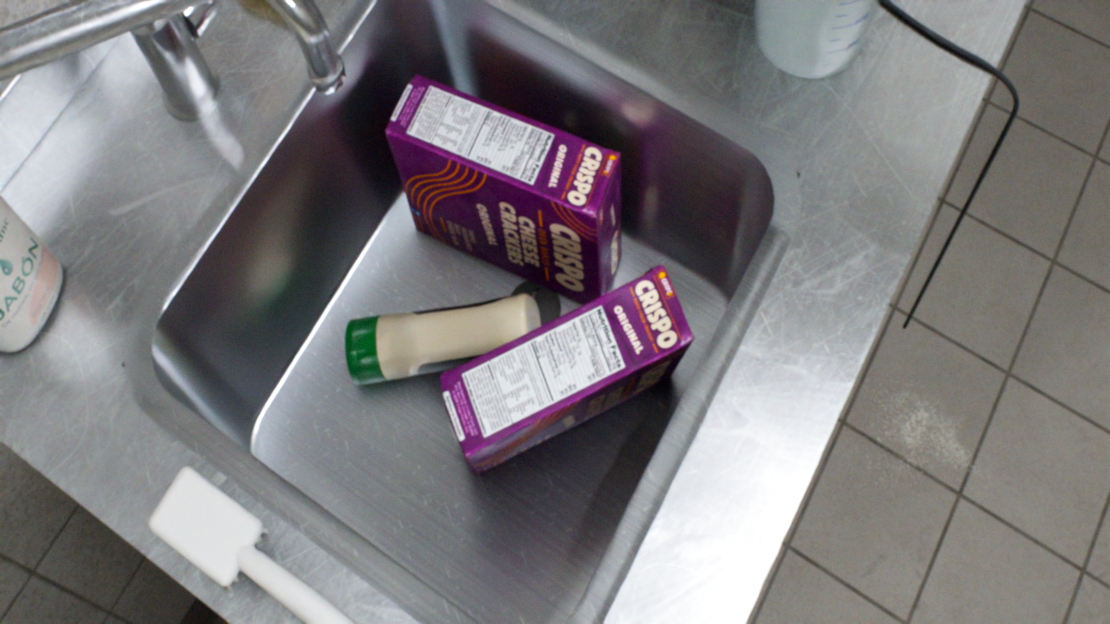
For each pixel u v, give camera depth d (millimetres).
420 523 1024
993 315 1802
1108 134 1911
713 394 826
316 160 988
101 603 1371
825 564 1672
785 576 1668
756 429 815
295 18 688
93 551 1307
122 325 873
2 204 800
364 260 1125
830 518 1696
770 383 827
